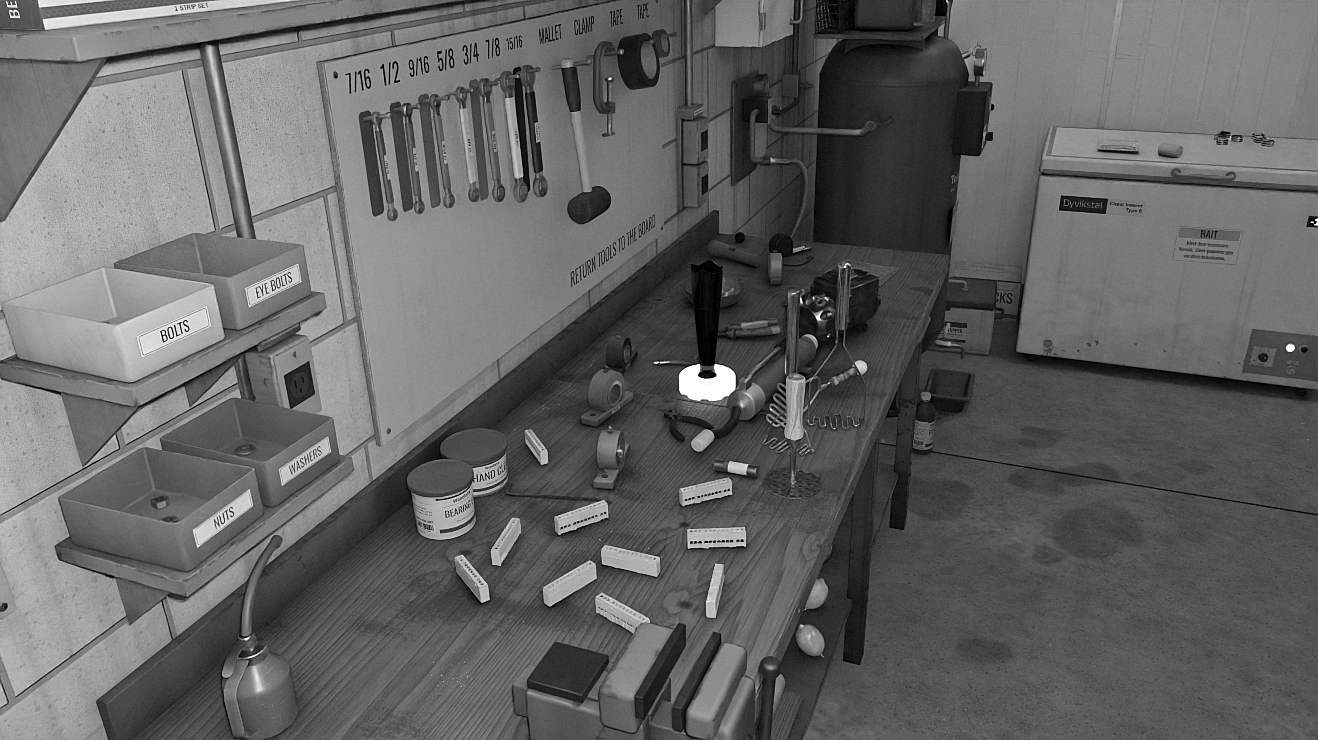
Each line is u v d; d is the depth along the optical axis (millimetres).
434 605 1432
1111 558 2955
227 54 1233
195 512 1042
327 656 1338
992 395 3946
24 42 808
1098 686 2477
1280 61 4060
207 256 1204
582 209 2005
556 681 1115
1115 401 3873
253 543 1118
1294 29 4001
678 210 2753
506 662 1319
